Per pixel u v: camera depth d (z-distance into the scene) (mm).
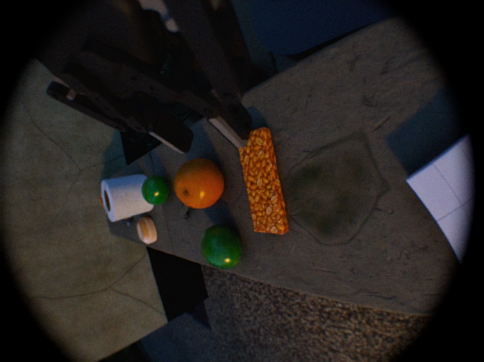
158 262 1167
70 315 847
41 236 822
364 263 185
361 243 185
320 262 219
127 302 1028
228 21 76
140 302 1072
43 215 838
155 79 90
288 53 458
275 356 988
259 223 251
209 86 108
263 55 841
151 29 85
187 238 424
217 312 1311
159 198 408
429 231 144
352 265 194
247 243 297
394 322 562
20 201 780
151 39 82
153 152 465
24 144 808
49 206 858
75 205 932
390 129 153
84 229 946
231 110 121
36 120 846
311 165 207
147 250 1135
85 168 978
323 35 395
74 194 934
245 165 249
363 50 154
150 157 487
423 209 145
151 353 3269
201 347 1630
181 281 1244
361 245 185
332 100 181
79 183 954
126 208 471
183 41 101
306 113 201
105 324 941
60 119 918
